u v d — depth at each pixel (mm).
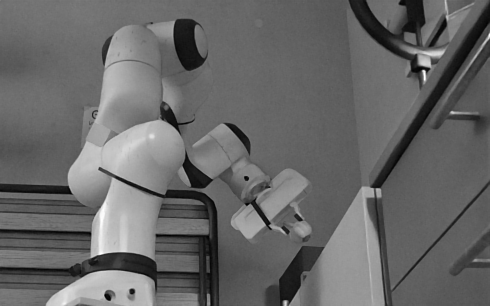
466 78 842
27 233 2250
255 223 2118
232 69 2895
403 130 1113
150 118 1658
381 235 1262
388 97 2535
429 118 1057
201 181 2104
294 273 2409
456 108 974
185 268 2239
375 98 2661
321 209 2730
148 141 1514
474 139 923
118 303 1437
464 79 845
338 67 2941
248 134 2806
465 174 944
